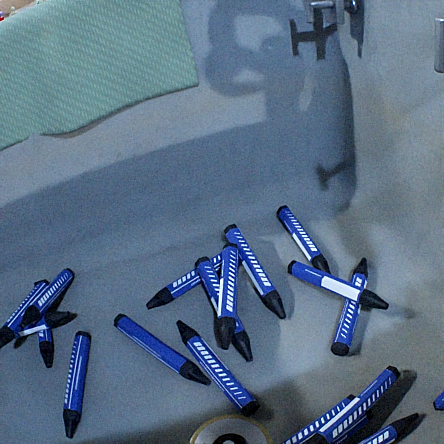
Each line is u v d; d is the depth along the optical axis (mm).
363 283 357
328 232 437
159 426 283
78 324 371
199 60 357
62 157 362
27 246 401
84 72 313
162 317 372
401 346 309
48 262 419
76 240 424
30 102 310
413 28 257
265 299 364
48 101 313
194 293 392
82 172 381
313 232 440
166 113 379
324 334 337
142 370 328
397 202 374
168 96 369
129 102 353
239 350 326
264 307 371
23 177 354
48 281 415
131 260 434
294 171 483
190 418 289
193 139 409
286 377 310
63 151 358
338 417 243
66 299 397
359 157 420
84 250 430
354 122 407
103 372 327
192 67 355
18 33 255
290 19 359
